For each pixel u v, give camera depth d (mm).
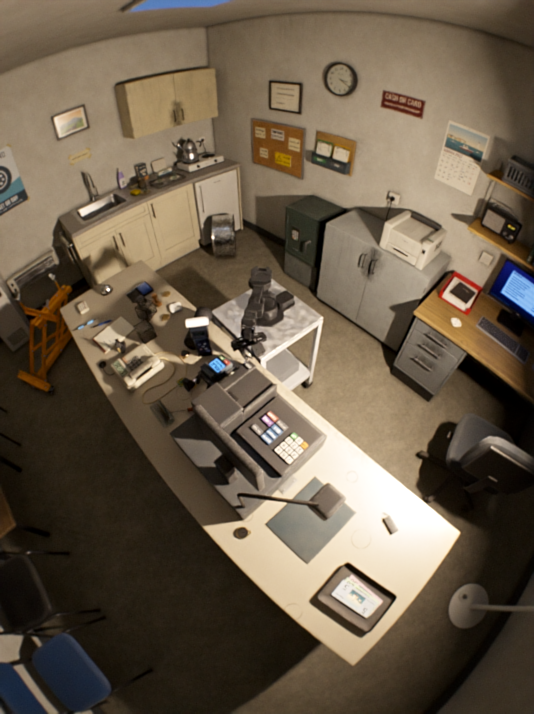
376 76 1600
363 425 2245
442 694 1003
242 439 1112
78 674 805
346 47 1555
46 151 1997
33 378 2311
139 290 1734
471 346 1755
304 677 1199
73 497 1832
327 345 2694
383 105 1734
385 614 805
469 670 1045
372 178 2233
